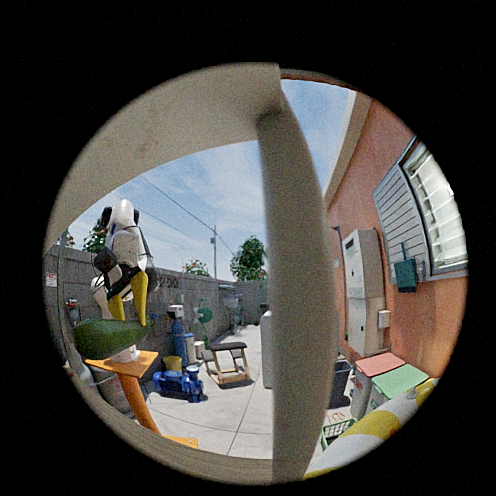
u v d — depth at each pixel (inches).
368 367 38.03
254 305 248.75
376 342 50.75
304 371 2.32
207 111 2.62
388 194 39.38
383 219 46.56
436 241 23.34
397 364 32.43
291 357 2.43
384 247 50.98
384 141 30.26
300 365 2.35
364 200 60.40
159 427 33.30
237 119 3.05
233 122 3.15
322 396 2.30
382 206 45.21
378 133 30.87
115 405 29.91
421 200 25.42
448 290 18.50
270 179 2.78
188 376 61.42
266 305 229.37
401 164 27.77
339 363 55.47
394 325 43.88
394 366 32.18
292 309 2.48
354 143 49.48
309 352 2.34
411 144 18.09
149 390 57.68
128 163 3.65
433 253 24.26
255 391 68.38
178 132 3.14
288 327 2.49
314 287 2.44
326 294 2.46
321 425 2.37
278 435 2.39
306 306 2.40
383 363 36.84
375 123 28.85
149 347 75.67
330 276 2.58
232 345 79.03
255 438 35.20
